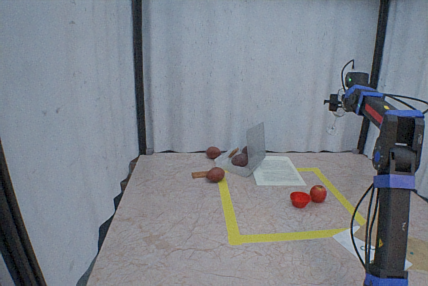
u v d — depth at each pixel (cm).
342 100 84.7
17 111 38.2
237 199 96.7
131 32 109.5
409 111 49.8
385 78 119.9
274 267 65.9
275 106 132.5
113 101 93.5
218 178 105.8
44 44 42.9
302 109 133.4
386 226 46.8
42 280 34.7
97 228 74.6
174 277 62.3
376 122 56.4
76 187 57.5
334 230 79.7
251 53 122.0
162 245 72.9
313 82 127.9
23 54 38.3
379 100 60.5
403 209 46.5
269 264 67.0
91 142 71.3
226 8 114.5
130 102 117.0
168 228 80.1
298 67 126.1
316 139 139.0
